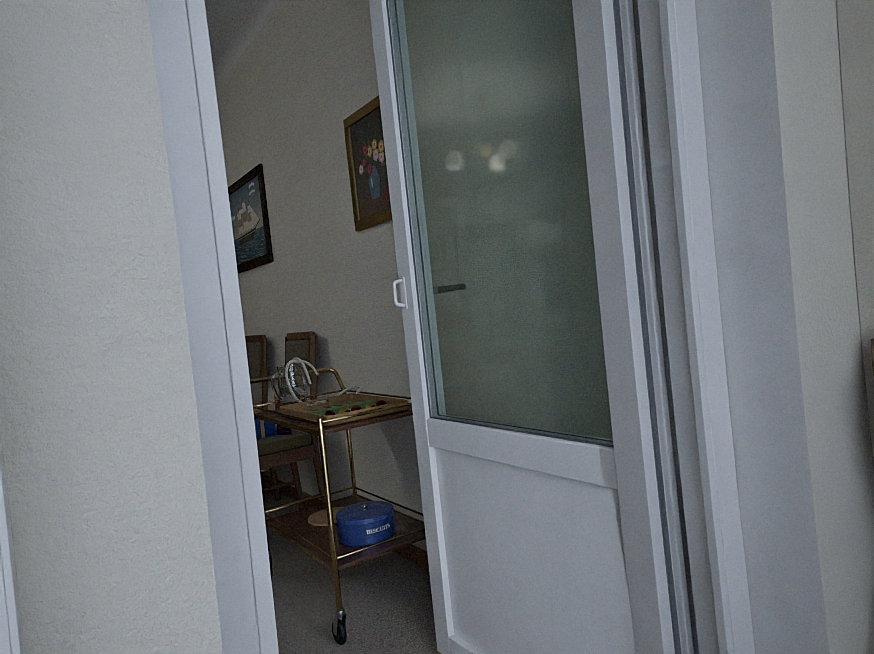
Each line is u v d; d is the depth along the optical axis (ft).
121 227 1.480
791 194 3.249
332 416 6.446
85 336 1.431
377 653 6.065
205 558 1.561
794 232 3.254
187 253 1.937
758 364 3.415
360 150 8.153
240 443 2.010
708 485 3.448
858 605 3.479
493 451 4.830
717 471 3.478
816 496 3.280
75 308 1.422
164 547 1.510
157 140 1.532
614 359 3.753
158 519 1.504
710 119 3.501
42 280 1.390
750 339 3.437
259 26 10.635
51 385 1.392
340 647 6.247
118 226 1.477
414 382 5.680
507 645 5.036
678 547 3.740
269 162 10.959
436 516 5.618
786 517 3.382
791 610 3.418
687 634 3.754
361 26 7.876
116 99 1.486
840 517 3.412
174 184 1.924
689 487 3.615
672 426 3.901
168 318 1.531
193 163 1.957
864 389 3.630
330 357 9.690
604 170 3.674
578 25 3.730
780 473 3.382
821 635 3.306
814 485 3.273
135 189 1.500
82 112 1.445
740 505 3.589
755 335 3.412
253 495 2.027
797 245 3.267
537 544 4.606
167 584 1.511
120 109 1.489
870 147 3.492
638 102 3.676
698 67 3.504
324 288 9.612
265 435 9.594
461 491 5.350
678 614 3.777
